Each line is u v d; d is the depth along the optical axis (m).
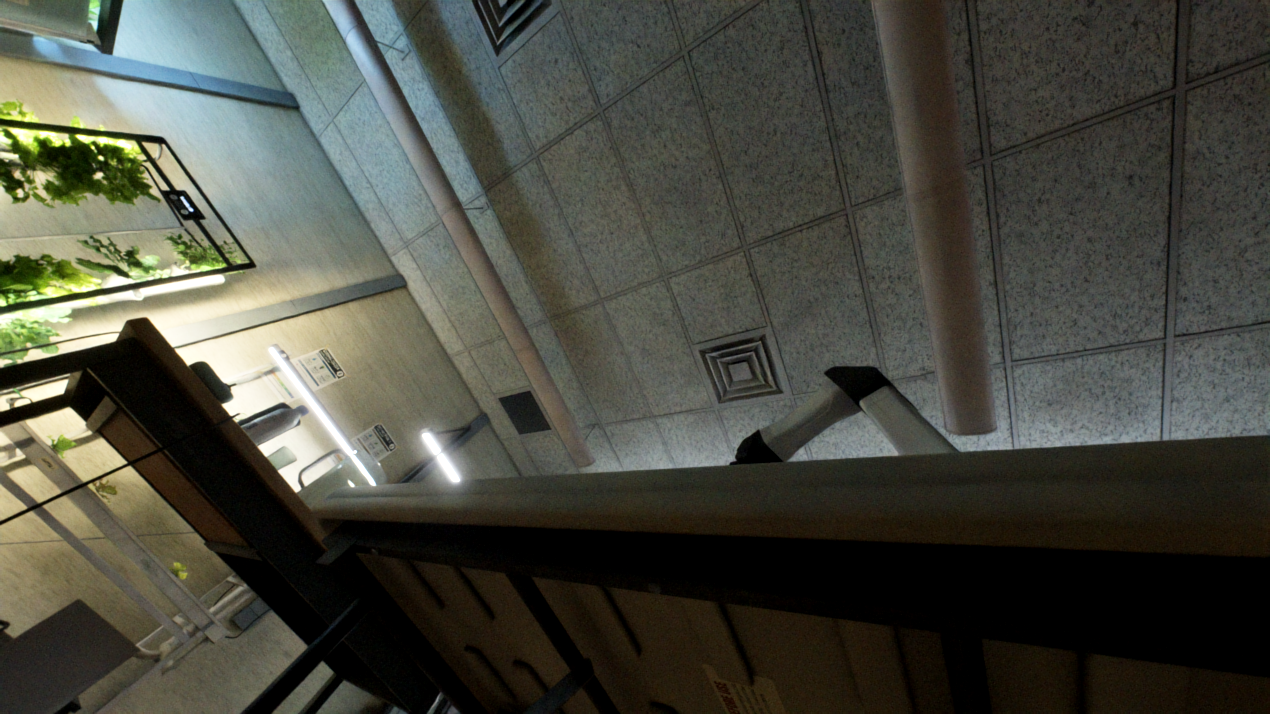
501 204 2.725
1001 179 1.671
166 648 1.730
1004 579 0.161
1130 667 0.175
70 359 0.623
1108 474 0.148
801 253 2.112
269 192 2.728
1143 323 1.701
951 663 0.178
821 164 1.897
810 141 1.873
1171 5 1.314
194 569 1.981
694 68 1.923
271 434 0.856
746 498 0.210
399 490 0.427
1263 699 0.167
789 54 1.758
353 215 3.244
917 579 0.174
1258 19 1.263
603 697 0.376
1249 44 1.290
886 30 1.349
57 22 1.695
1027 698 0.217
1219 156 1.418
